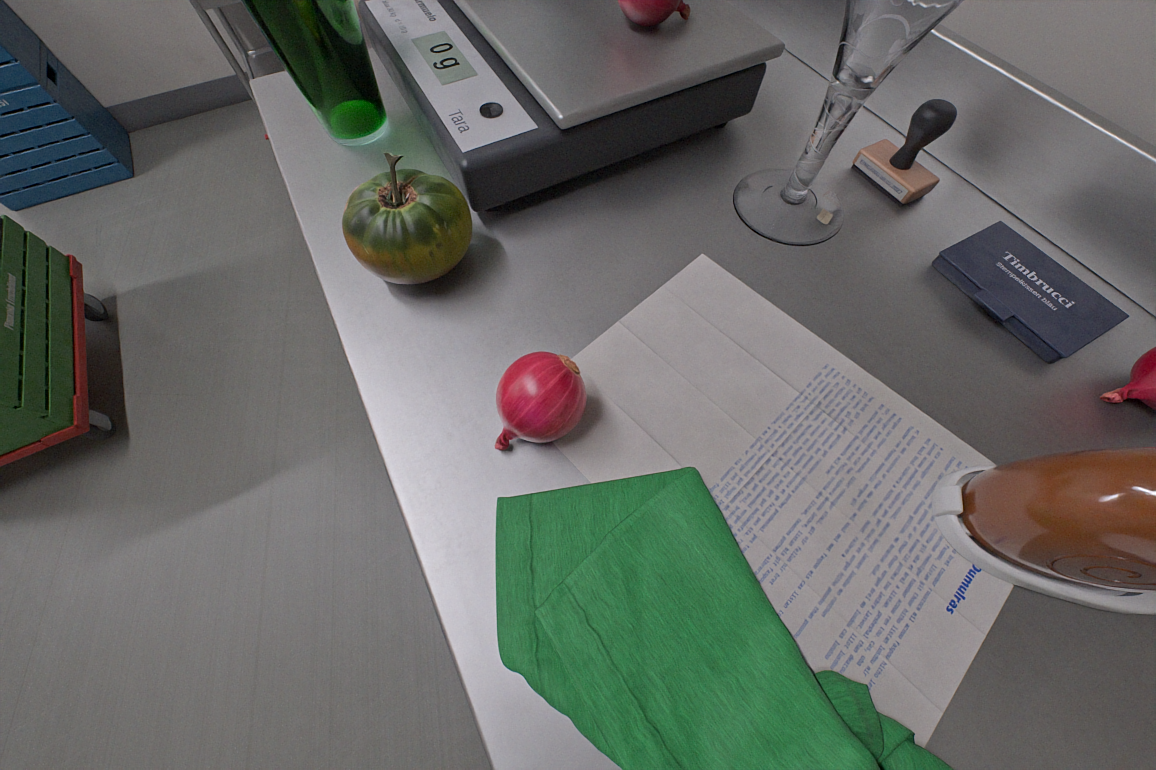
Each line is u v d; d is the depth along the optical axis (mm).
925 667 240
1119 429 304
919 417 307
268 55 1736
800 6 485
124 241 1511
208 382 1266
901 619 250
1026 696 234
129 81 1667
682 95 381
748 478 287
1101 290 360
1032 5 357
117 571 1037
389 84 485
